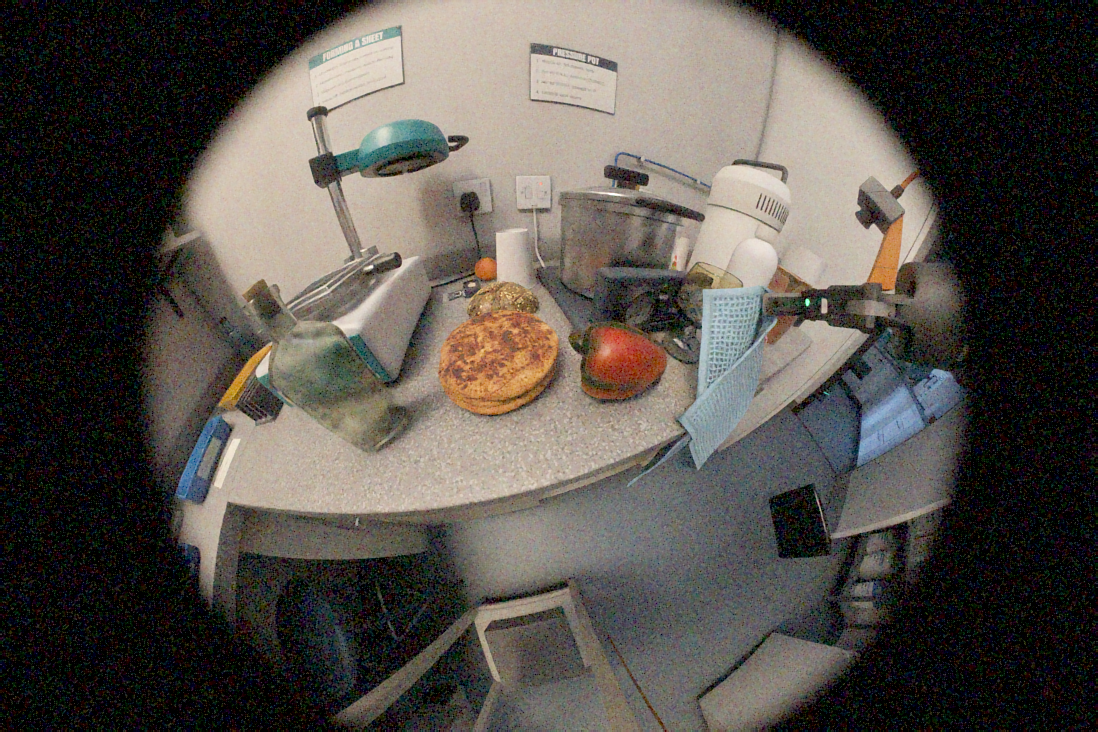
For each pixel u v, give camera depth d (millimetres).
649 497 853
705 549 625
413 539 522
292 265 218
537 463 154
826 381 794
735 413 204
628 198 170
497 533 738
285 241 170
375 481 127
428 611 426
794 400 1118
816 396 893
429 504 123
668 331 287
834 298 52
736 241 283
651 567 614
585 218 215
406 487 129
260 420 123
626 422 181
